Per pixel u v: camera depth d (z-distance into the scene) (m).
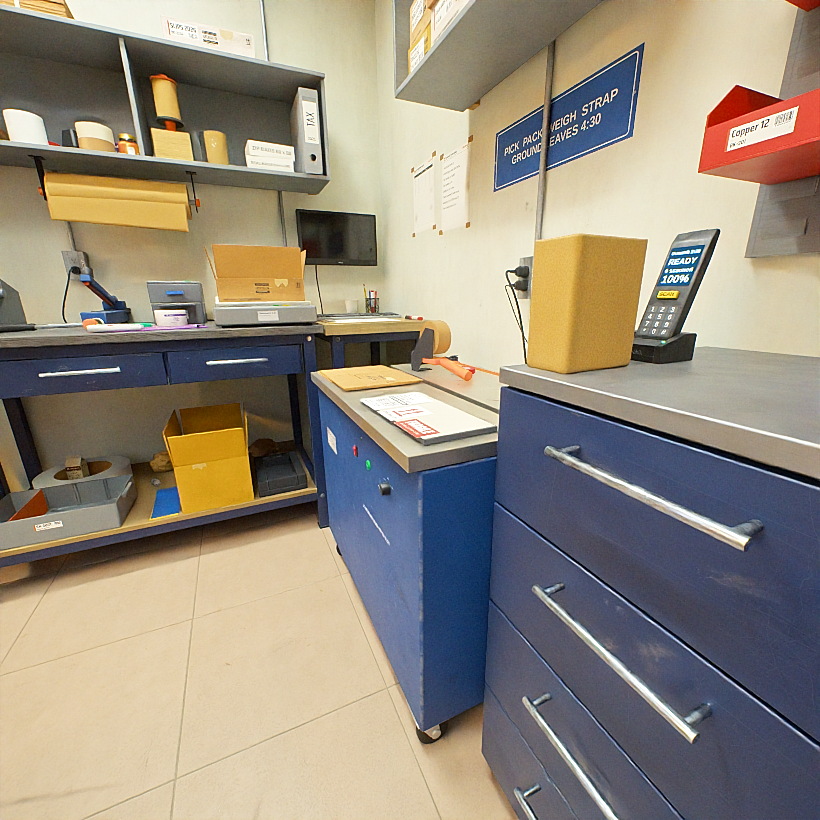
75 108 1.593
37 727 0.961
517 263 1.261
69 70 1.559
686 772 0.392
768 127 0.493
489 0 0.858
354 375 1.257
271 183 1.842
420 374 1.322
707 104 0.733
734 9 0.679
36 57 1.514
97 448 1.960
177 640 1.202
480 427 0.741
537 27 0.946
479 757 0.887
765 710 0.320
